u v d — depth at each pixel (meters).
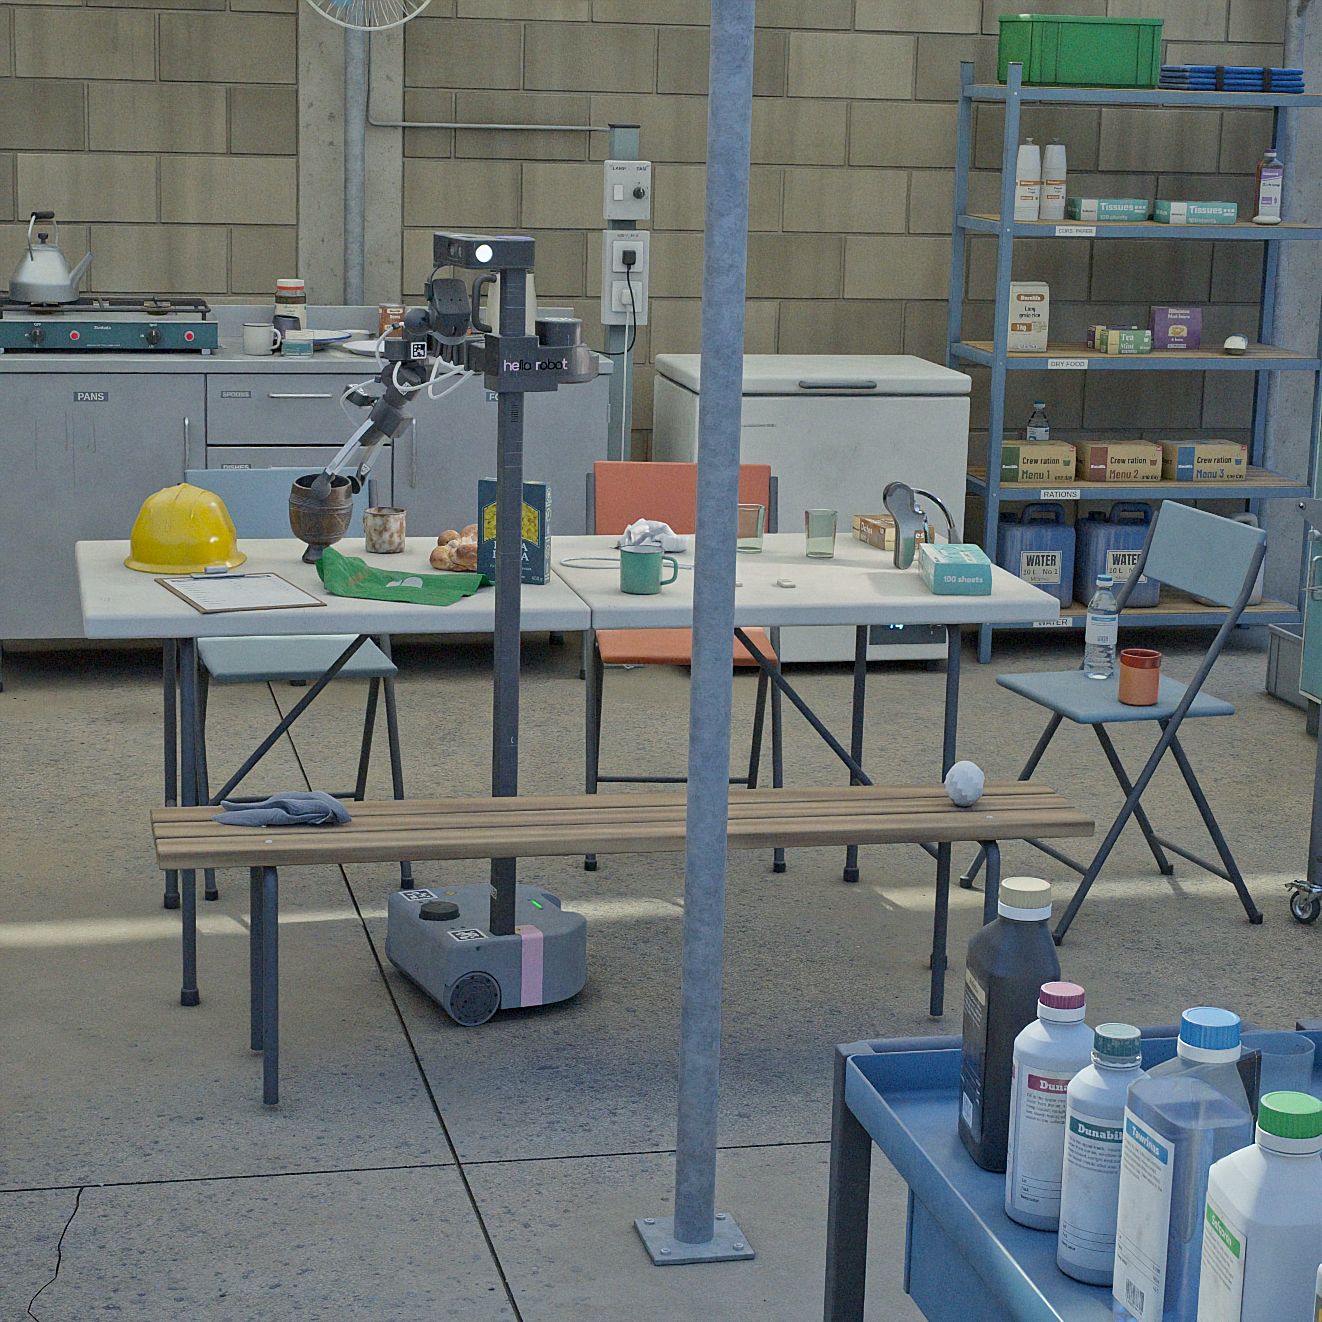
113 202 8.072
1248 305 8.916
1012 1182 2.167
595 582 5.340
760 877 6.070
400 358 5.293
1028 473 8.301
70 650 8.105
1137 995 5.373
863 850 6.299
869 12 8.441
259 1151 4.498
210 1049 4.945
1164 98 8.040
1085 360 8.154
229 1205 4.287
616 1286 4.045
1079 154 8.680
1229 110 8.764
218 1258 4.100
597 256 8.415
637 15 8.291
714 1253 4.141
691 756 4.031
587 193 8.368
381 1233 4.202
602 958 5.500
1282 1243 1.757
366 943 5.550
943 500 8.019
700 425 3.935
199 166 8.103
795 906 5.871
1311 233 8.226
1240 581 5.678
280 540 5.690
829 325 8.619
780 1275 4.097
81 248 8.079
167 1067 4.852
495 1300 3.989
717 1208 4.328
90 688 7.642
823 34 8.425
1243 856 6.339
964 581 5.312
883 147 8.538
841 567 5.570
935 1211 2.172
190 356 7.513
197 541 5.313
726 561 3.961
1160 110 8.710
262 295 8.227
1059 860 5.781
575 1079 4.851
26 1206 4.262
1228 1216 1.793
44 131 7.989
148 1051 4.926
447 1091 4.779
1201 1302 1.845
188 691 5.043
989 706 7.736
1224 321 8.903
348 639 6.104
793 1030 5.126
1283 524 9.095
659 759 7.054
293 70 8.106
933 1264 2.218
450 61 8.199
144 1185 4.352
